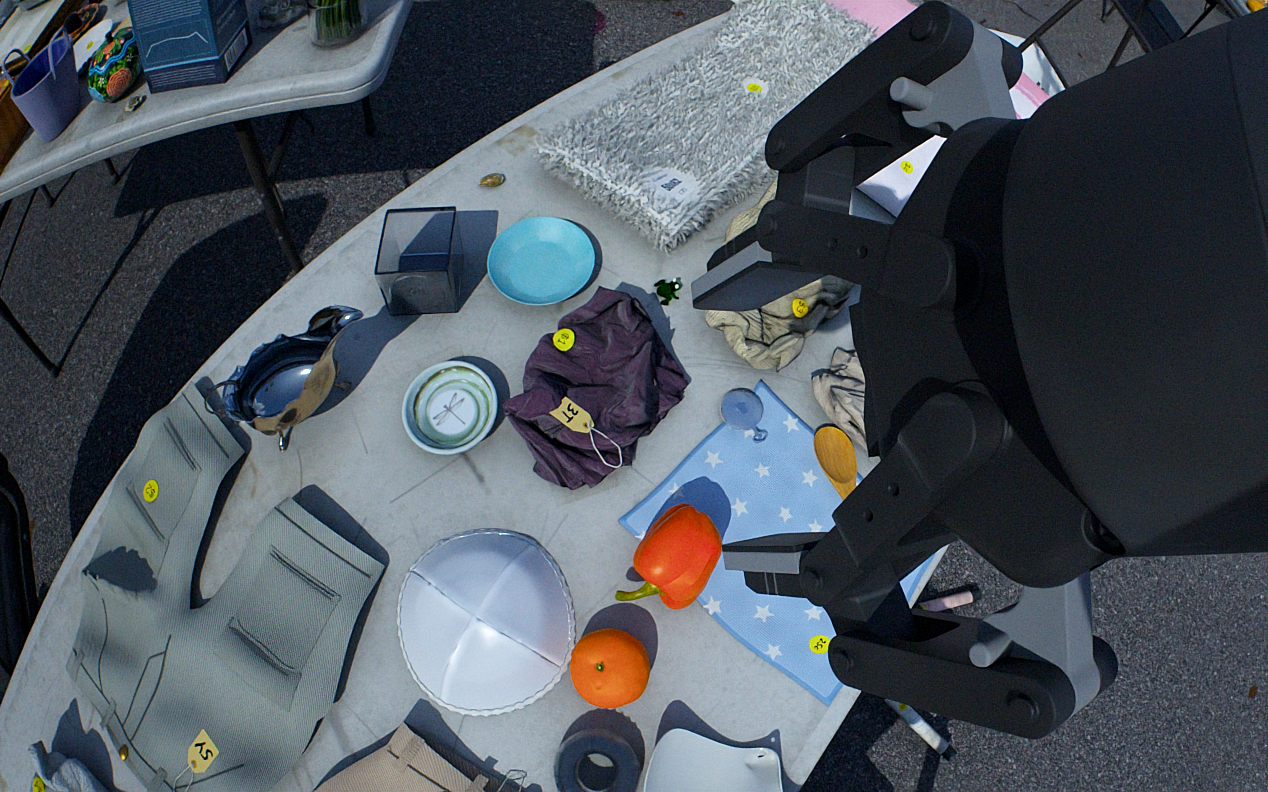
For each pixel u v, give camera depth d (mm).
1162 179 62
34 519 550
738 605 621
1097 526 101
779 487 684
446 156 1378
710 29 894
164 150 946
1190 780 1668
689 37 870
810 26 840
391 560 489
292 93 569
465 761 456
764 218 147
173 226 945
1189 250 61
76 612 276
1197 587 1937
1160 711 1707
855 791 1296
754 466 680
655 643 574
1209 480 70
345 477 490
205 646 349
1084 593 117
